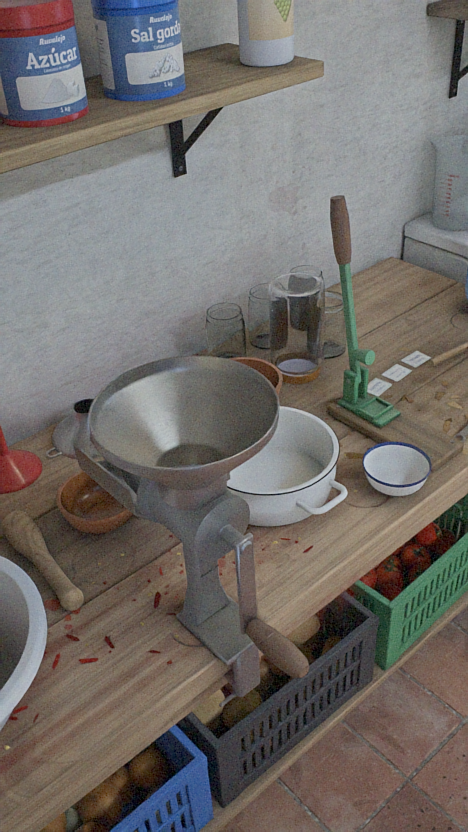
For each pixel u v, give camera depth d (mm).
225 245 1473
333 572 1059
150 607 1025
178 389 898
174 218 1365
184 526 858
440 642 1906
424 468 1175
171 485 803
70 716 904
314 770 1666
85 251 1271
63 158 1175
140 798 1426
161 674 942
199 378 898
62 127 946
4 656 968
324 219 1628
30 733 889
